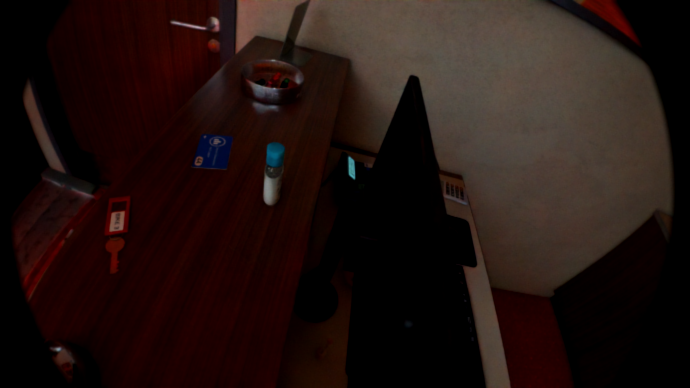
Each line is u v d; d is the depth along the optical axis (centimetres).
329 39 84.8
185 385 25.6
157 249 34.3
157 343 27.4
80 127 130.1
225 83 63.1
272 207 42.8
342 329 64.3
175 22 87.2
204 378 26.5
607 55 75.5
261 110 59.0
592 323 137.3
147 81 109.8
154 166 42.8
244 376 27.5
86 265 30.5
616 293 128.2
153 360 26.3
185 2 87.8
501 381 63.0
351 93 96.3
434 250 27.4
